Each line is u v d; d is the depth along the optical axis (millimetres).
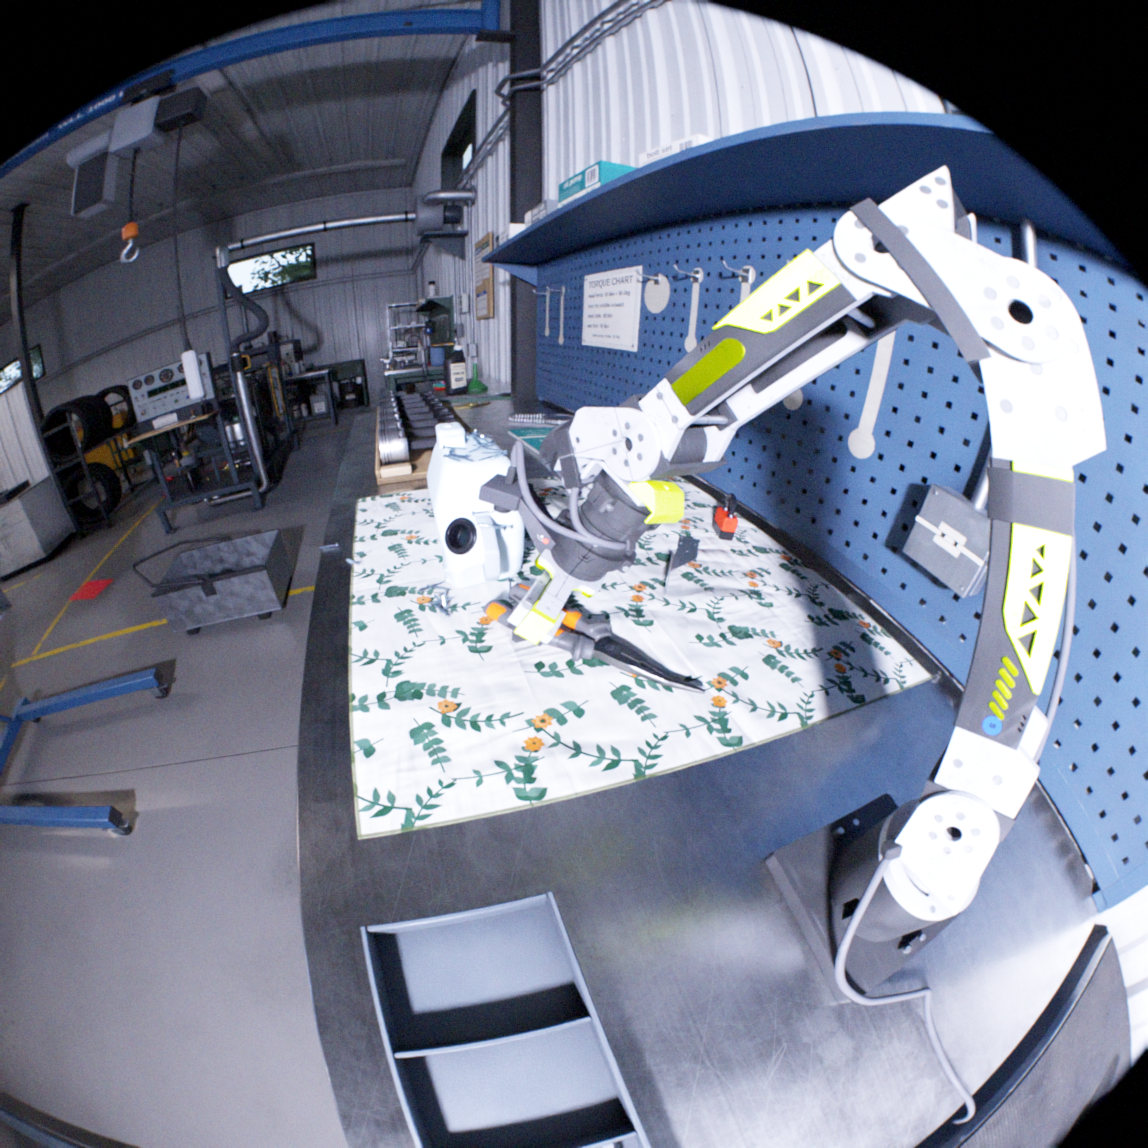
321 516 2824
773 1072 161
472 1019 206
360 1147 130
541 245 871
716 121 258
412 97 1195
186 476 2698
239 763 1351
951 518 323
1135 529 116
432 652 454
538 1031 187
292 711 1532
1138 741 135
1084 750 209
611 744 368
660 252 623
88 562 2676
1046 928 162
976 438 278
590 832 310
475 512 469
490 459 487
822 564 615
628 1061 184
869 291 95
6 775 1161
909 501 407
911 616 452
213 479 3034
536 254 1004
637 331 835
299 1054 691
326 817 315
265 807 1234
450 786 339
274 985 827
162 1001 712
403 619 495
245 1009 759
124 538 2945
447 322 3119
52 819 932
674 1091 164
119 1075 470
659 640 467
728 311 560
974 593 337
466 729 381
